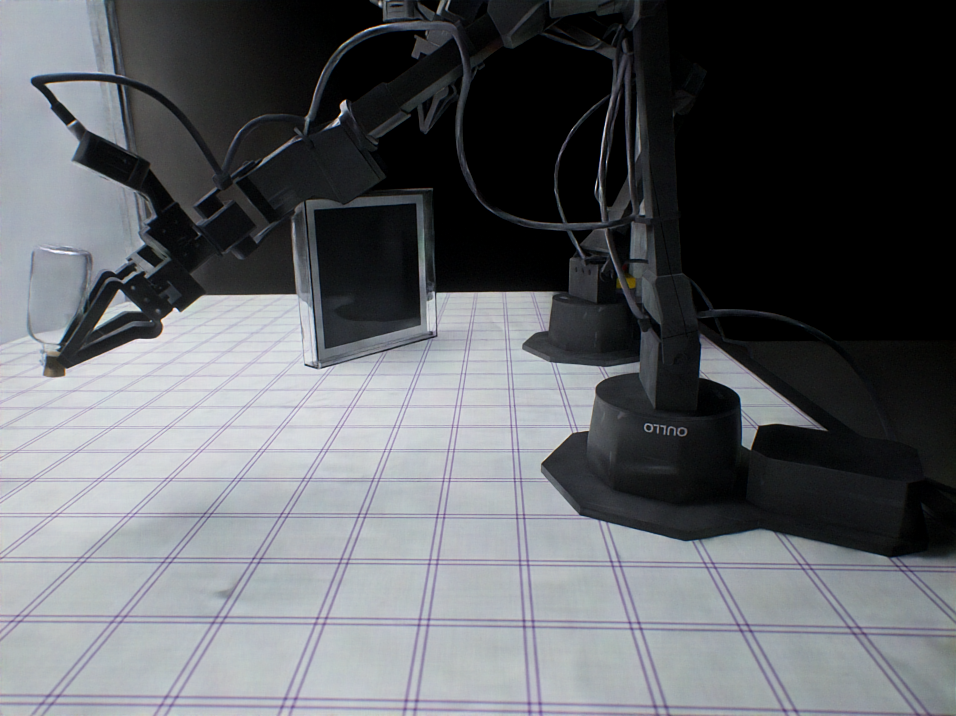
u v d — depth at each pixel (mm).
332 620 418
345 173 551
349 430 729
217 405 820
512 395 832
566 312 990
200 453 677
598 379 889
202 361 1020
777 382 870
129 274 551
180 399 846
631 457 545
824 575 454
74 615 430
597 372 920
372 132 536
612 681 363
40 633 414
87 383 922
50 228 1285
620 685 360
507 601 432
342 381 905
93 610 434
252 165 552
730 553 481
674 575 456
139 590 454
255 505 567
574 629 405
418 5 895
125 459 667
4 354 1089
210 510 560
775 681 362
